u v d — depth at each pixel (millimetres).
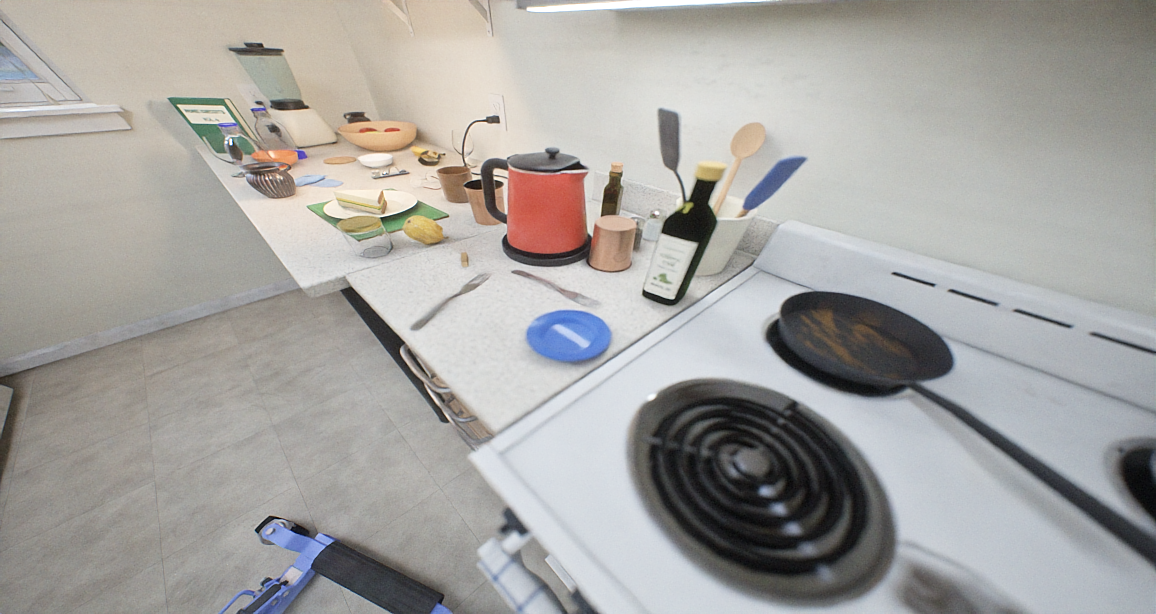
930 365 415
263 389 1327
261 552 905
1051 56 351
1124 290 405
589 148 844
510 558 377
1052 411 400
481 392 402
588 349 448
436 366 434
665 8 545
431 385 526
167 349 1485
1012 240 444
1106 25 323
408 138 1274
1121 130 348
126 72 1101
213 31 1160
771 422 365
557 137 897
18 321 1291
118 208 1274
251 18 1195
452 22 919
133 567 873
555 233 592
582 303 547
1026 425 384
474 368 432
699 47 560
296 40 1297
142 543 915
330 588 848
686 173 704
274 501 1005
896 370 423
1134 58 323
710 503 298
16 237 1166
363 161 1072
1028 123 384
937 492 323
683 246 448
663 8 546
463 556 907
